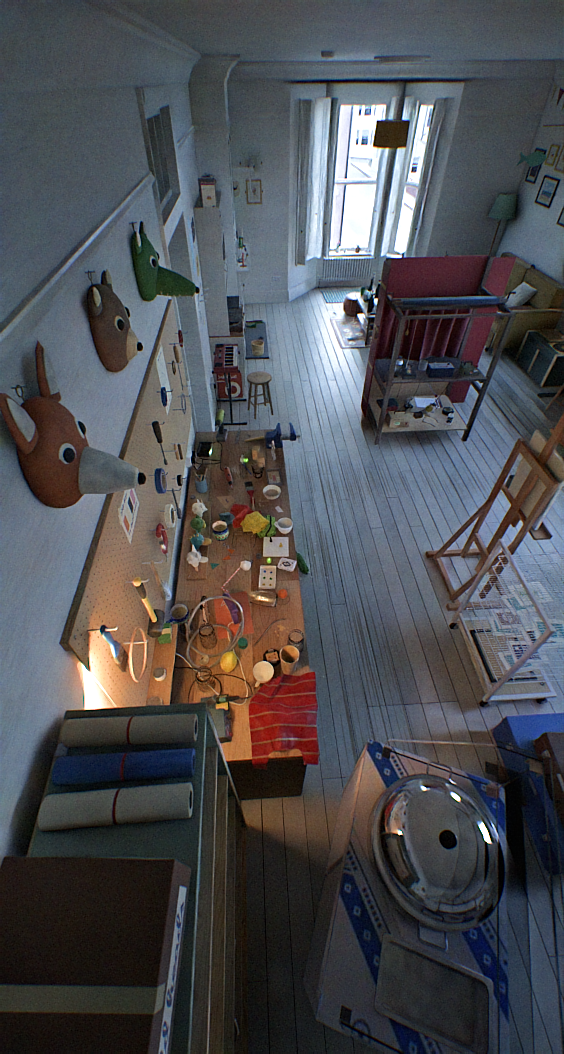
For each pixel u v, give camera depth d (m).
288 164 6.322
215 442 3.230
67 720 0.921
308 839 2.276
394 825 1.356
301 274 7.749
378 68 5.605
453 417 4.788
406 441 4.758
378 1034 1.176
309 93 6.069
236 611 2.080
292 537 2.559
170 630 1.798
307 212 6.849
